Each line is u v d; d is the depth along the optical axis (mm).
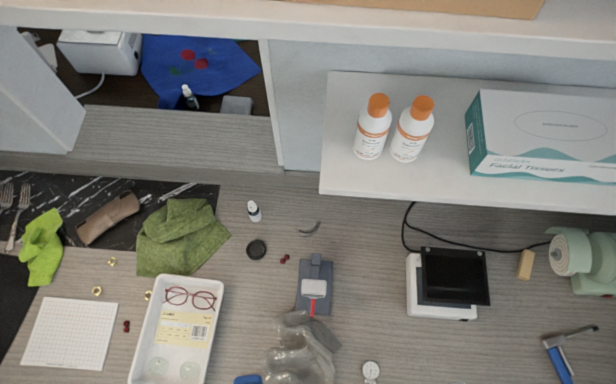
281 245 1133
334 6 348
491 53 687
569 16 345
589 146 601
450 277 942
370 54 710
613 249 942
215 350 1020
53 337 1022
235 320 1050
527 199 643
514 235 1149
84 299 1070
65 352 1008
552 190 649
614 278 949
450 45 351
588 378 998
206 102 1344
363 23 340
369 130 588
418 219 1167
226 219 1164
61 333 1026
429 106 556
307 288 915
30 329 1037
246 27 350
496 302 1072
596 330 1044
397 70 742
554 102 633
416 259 1050
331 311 1060
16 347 1020
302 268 1092
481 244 1137
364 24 340
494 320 1053
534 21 343
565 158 592
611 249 944
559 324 1050
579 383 993
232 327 1043
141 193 1195
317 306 1052
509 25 340
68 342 1018
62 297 1071
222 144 1140
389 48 694
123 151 1129
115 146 1136
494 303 1071
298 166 1123
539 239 1144
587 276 1018
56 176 1217
